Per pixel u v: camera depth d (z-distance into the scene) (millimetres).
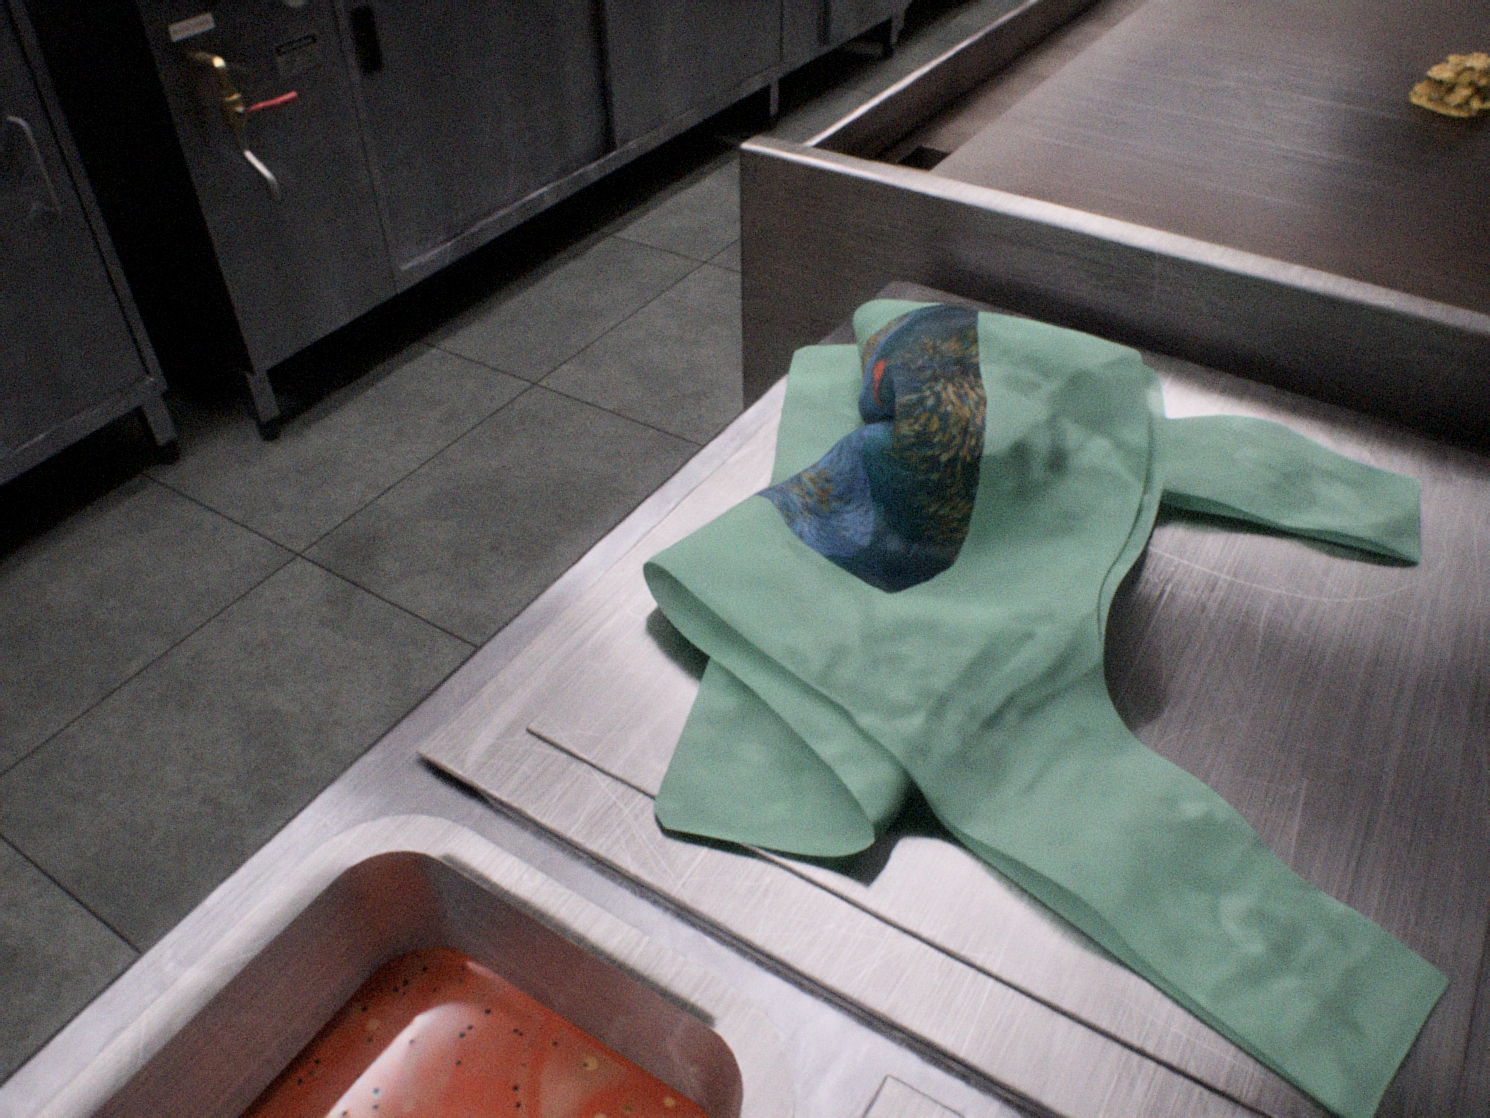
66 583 1691
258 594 1669
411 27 1881
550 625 399
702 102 2639
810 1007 299
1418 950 299
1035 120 744
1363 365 515
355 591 1672
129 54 1526
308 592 1671
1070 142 716
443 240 2126
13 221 1515
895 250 618
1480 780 341
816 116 3081
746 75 2754
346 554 1735
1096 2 1058
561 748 358
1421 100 771
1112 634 391
